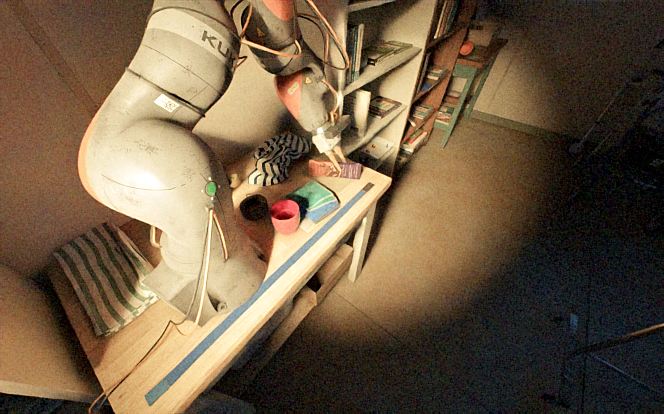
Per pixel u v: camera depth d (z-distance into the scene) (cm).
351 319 135.6
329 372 118.9
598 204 194.3
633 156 168.5
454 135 265.4
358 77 104.5
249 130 103.8
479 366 120.2
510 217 185.5
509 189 206.7
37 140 57.1
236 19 79.1
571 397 111.9
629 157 170.1
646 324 133.1
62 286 65.8
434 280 151.1
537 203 195.4
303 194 84.0
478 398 111.8
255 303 62.5
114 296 62.6
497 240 171.2
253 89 96.1
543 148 247.7
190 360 53.8
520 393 112.9
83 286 63.0
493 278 151.8
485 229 177.9
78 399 50.5
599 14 194.0
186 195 36.1
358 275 150.0
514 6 220.2
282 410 109.2
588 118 231.5
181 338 57.0
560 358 122.4
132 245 72.0
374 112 146.6
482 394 112.8
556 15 208.0
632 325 132.8
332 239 75.9
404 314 137.3
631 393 112.7
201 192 37.6
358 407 109.8
